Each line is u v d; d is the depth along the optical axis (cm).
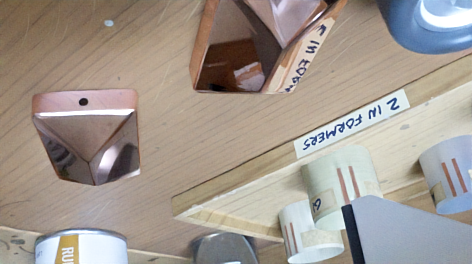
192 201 35.5
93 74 22.1
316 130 30.4
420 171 39.5
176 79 23.5
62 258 38.7
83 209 36.6
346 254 49.6
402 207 7.0
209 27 18.7
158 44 21.0
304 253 43.6
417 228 6.3
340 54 23.9
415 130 32.0
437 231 6.0
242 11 17.3
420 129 32.0
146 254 50.5
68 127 22.5
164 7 19.0
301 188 38.3
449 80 25.7
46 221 37.7
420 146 34.7
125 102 23.0
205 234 47.2
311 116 29.1
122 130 23.4
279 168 31.4
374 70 25.7
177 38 20.8
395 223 6.6
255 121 28.6
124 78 22.8
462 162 33.2
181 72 23.1
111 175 26.5
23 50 19.7
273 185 36.7
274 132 30.2
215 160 32.5
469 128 33.3
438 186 34.1
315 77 25.4
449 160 33.7
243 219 42.7
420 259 5.6
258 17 17.3
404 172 39.0
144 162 31.0
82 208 36.4
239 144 30.9
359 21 21.8
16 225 37.5
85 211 37.0
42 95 22.4
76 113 22.3
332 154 32.0
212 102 25.9
